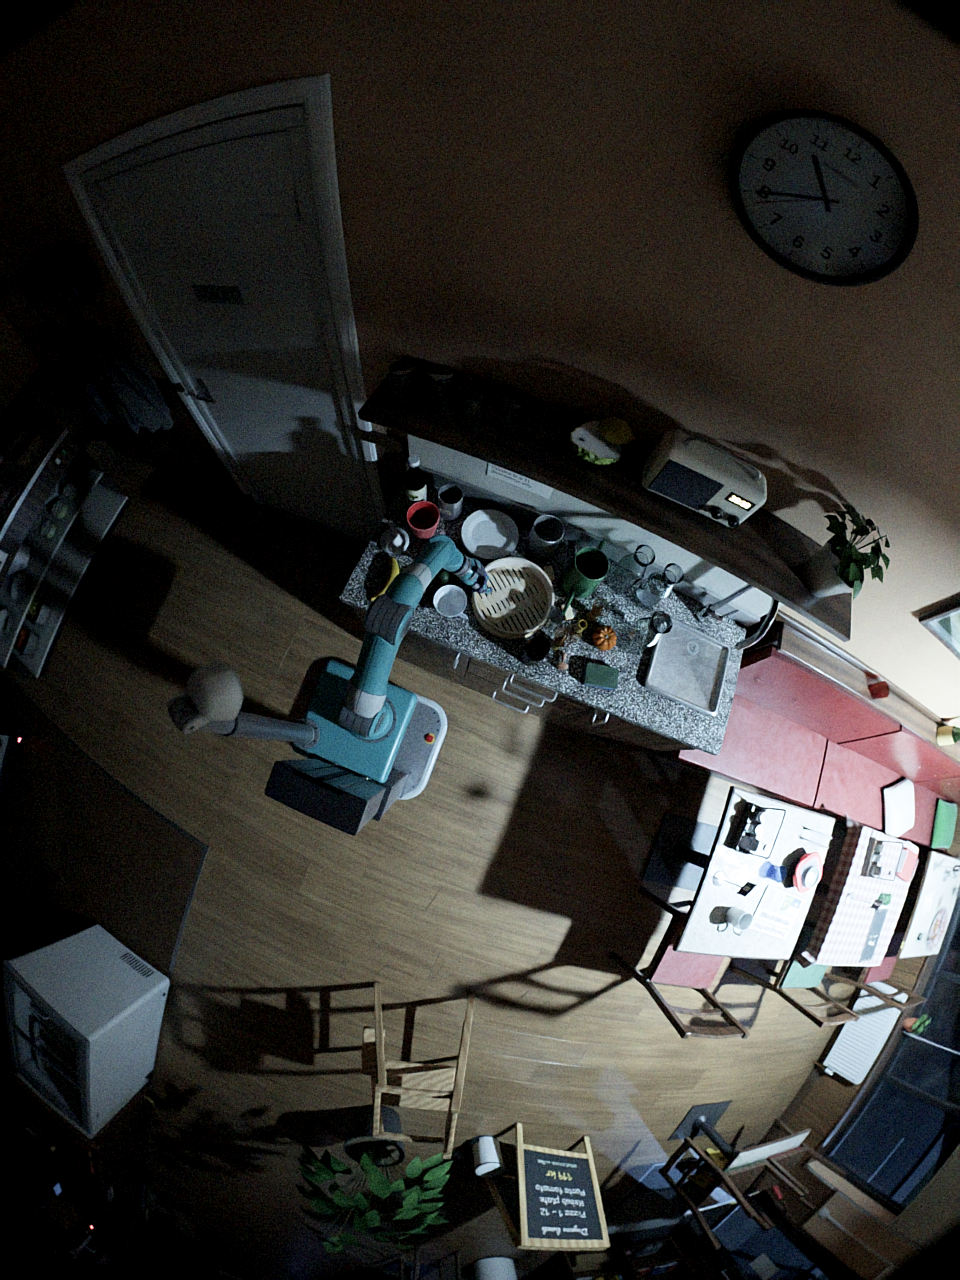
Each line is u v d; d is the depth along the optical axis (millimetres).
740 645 1089
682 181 372
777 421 722
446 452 1274
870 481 699
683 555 1274
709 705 1359
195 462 2083
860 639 1218
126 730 1912
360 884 1881
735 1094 1566
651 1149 1408
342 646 2186
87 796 1763
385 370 1050
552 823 2061
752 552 898
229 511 2318
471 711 2171
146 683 1999
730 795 1452
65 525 1752
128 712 1940
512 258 632
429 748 1866
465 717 2160
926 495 619
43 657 1815
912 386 452
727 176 328
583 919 1934
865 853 1419
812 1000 1808
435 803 2033
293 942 1745
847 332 458
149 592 2133
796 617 1317
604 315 689
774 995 1827
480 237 603
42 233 493
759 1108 1499
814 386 598
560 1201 884
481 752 2122
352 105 339
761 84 150
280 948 1724
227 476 2122
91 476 1848
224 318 973
